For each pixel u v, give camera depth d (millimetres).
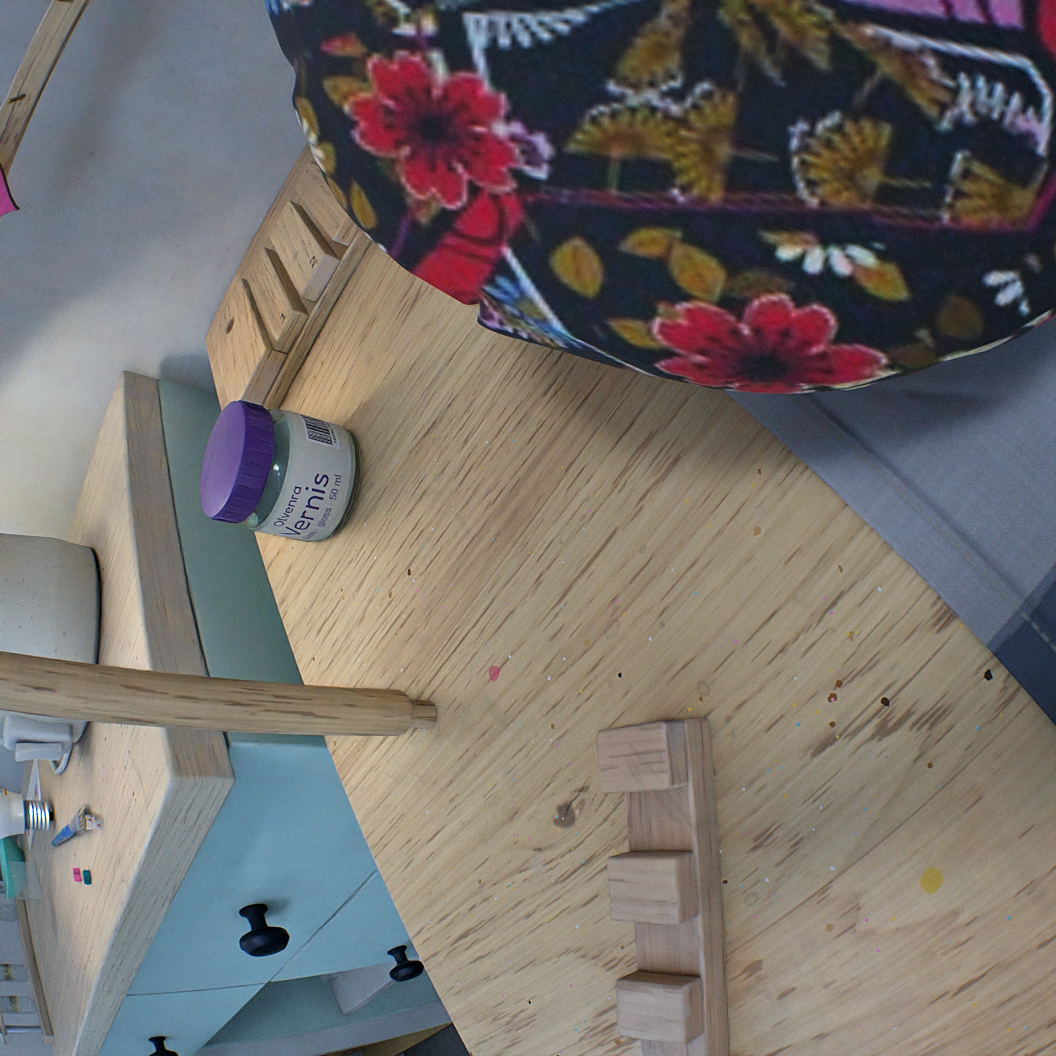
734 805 145
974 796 109
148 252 425
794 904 129
